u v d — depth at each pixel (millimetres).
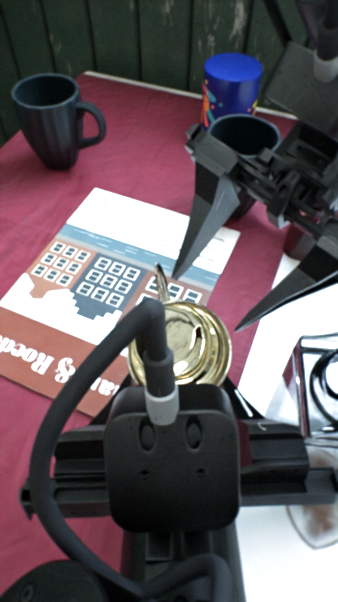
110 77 772
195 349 331
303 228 274
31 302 471
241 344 444
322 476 227
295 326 458
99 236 531
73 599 118
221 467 147
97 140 565
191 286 485
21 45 837
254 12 639
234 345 443
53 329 450
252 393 413
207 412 143
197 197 287
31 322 456
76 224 543
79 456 232
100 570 149
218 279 495
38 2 757
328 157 249
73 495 230
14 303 470
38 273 496
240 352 439
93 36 765
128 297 475
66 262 506
